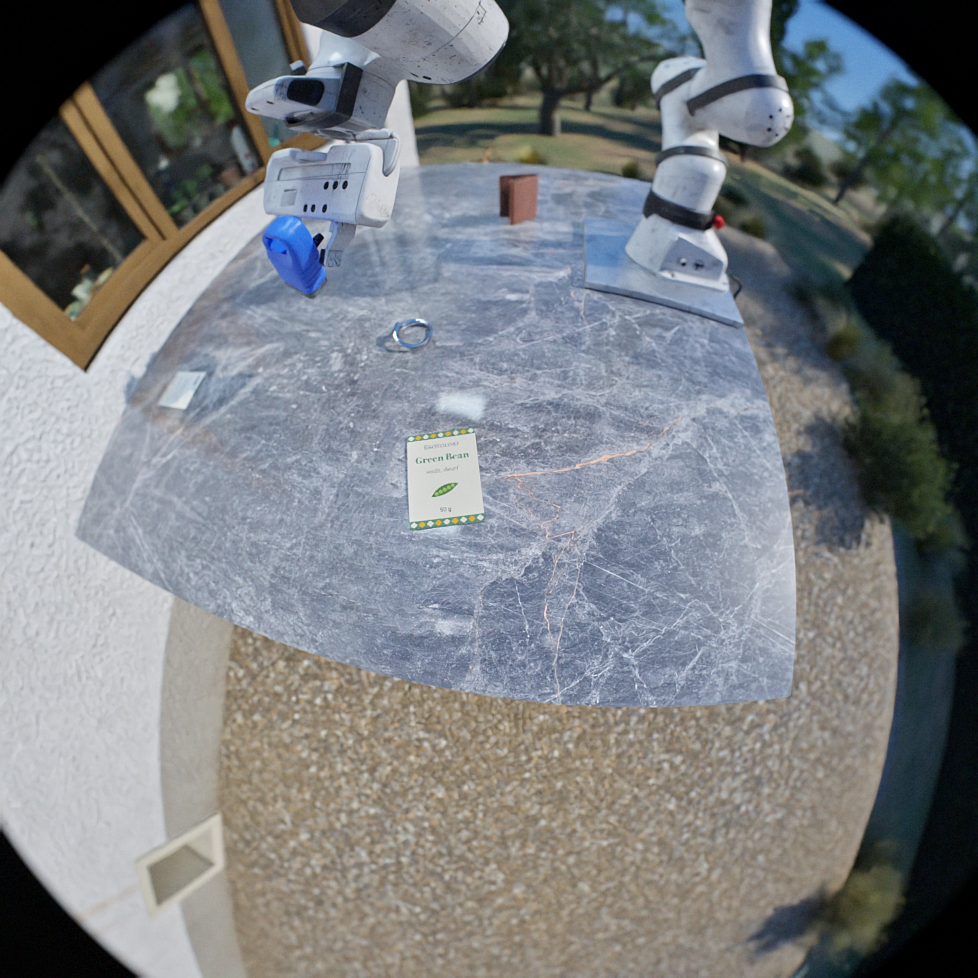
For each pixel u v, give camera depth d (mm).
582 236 544
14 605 214
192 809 612
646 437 384
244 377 423
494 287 474
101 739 371
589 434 384
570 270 495
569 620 318
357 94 123
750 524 350
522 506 355
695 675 296
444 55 97
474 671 301
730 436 389
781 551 338
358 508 353
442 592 326
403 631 312
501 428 385
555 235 541
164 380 437
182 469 371
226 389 417
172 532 339
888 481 1045
